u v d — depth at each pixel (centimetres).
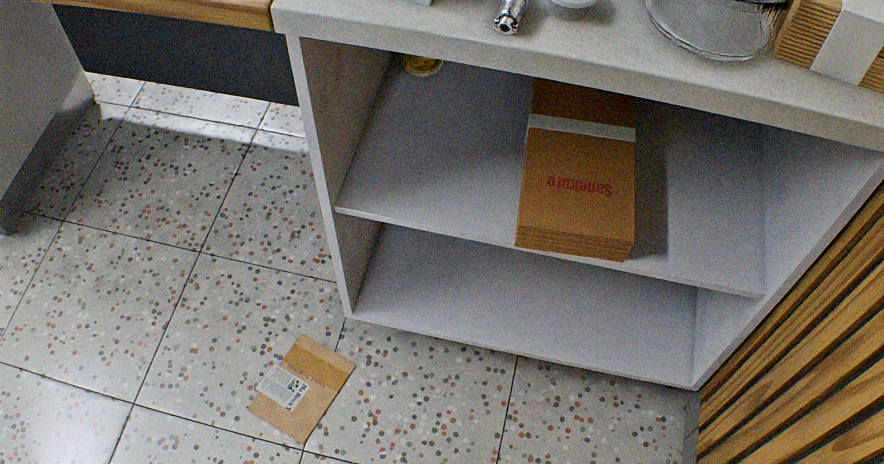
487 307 152.0
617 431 150.1
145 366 155.6
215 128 191.9
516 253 159.1
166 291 165.6
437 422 150.7
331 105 104.9
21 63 163.3
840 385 86.1
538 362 158.3
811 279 100.1
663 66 74.8
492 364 157.9
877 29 67.9
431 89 132.9
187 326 161.0
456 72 135.3
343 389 154.1
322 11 78.1
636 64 74.8
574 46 75.9
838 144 92.9
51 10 169.7
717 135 128.8
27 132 171.6
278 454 146.2
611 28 77.7
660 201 120.6
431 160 124.1
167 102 196.8
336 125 109.8
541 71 77.8
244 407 151.4
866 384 77.5
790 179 109.7
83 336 158.8
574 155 117.3
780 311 110.0
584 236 109.8
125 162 185.5
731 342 123.9
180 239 173.2
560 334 149.0
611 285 155.3
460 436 149.2
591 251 112.7
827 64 73.9
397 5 78.8
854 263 87.1
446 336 148.7
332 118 106.8
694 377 142.4
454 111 130.1
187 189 181.1
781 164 115.2
